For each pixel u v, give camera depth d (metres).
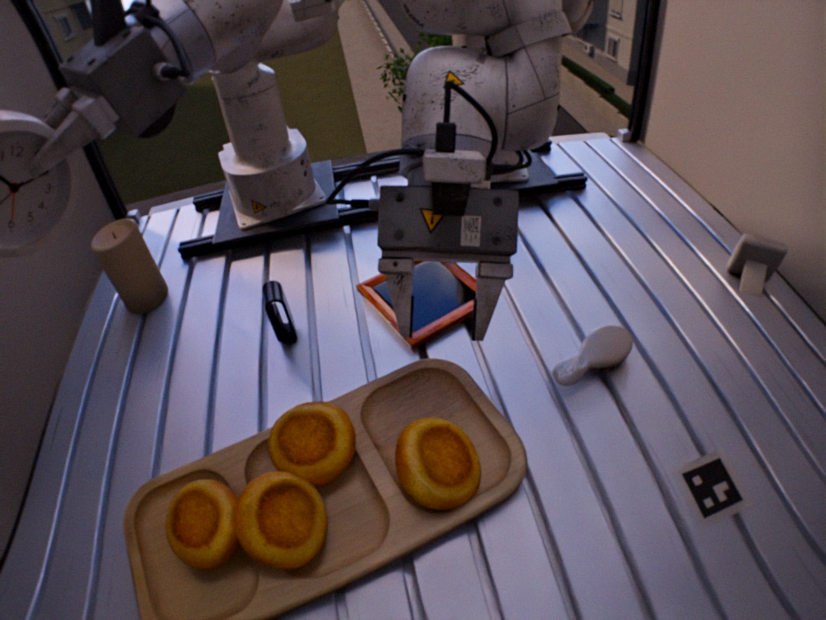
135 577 0.311
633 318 0.496
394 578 0.329
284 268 0.602
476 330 0.357
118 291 0.536
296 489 0.340
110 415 0.451
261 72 0.529
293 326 0.491
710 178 0.634
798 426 0.373
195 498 0.337
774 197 0.510
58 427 0.441
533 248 0.593
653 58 0.684
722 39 0.517
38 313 0.471
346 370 0.477
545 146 0.773
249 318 0.541
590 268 0.561
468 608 0.308
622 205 0.651
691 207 0.642
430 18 0.313
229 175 0.601
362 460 0.383
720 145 0.591
